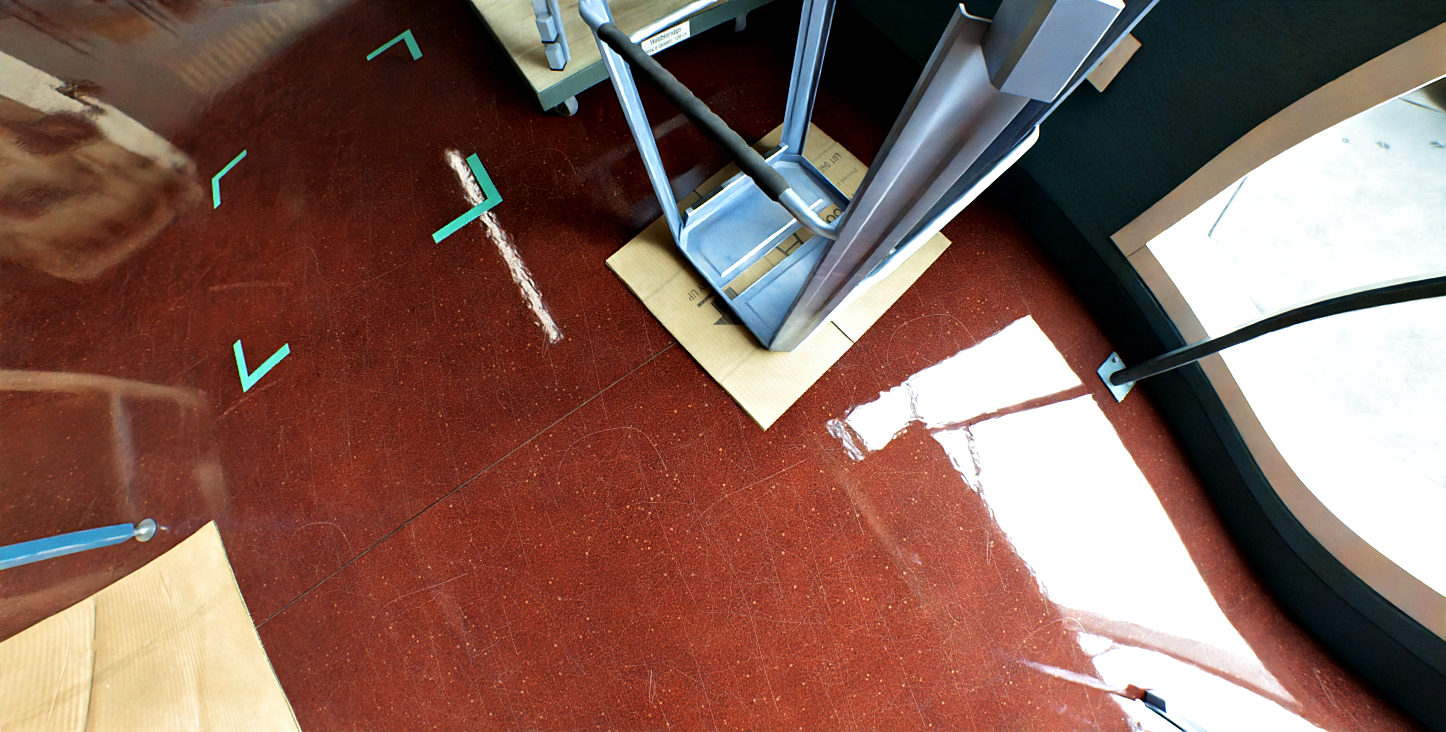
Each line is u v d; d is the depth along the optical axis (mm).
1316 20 362
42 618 677
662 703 688
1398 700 655
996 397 835
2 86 1089
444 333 861
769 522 774
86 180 992
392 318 869
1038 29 114
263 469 775
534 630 718
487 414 820
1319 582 630
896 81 1014
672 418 822
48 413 792
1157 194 634
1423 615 569
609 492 786
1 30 1159
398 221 930
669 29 890
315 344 852
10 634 672
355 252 910
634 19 916
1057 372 849
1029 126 504
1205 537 746
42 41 1154
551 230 923
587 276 895
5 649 662
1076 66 122
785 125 869
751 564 755
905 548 762
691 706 687
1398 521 568
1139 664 680
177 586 688
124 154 1022
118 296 882
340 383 830
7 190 976
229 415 803
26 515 730
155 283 893
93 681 645
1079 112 686
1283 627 687
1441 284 349
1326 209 998
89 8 1210
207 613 677
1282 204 998
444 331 862
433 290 886
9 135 1034
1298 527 618
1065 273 908
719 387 838
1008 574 745
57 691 642
